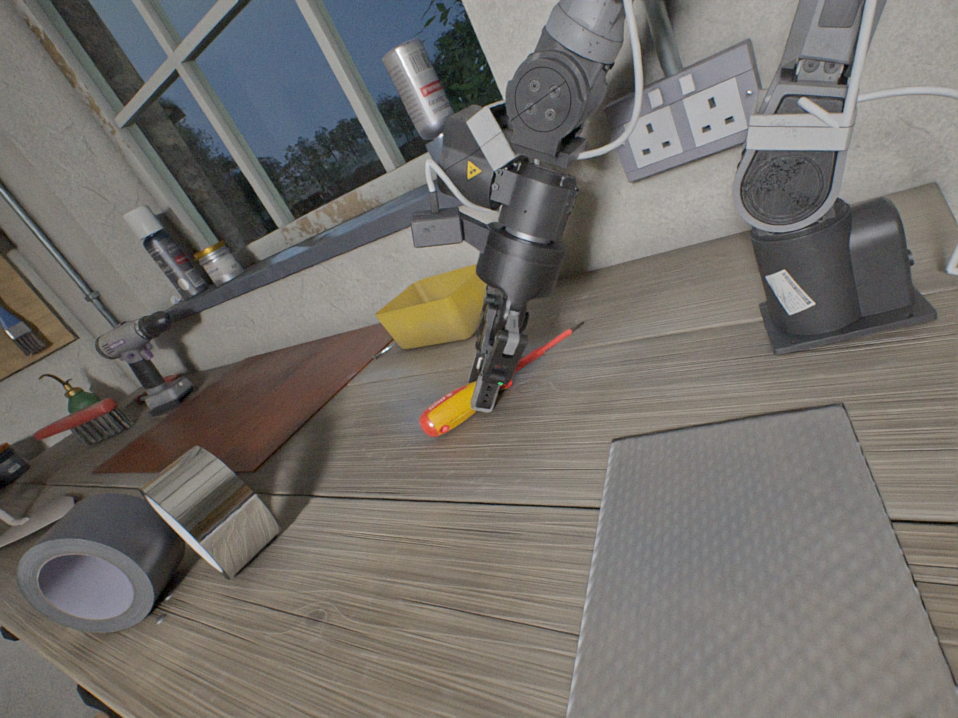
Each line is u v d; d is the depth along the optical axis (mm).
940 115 485
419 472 483
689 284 561
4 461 1316
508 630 296
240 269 1227
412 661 308
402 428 577
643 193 646
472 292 719
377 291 958
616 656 254
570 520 347
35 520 896
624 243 694
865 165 532
